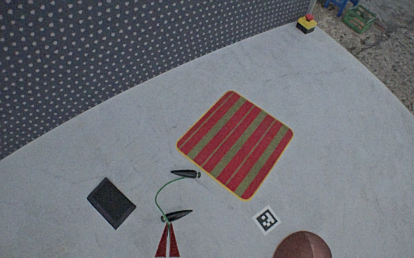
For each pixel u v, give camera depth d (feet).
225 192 1.998
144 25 1.987
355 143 2.336
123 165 2.058
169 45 2.376
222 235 1.807
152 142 2.199
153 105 2.417
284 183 2.068
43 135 2.142
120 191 1.910
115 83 2.317
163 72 2.651
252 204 1.955
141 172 2.039
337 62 3.008
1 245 1.521
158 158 2.120
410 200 2.002
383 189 2.066
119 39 1.938
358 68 2.997
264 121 2.389
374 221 1.890
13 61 1.402
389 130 2.466
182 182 2.020
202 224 1.844
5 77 1.437
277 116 2.445
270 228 1.852
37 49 1.484
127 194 1.925
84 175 1.974
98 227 1.752
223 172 2.082
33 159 1.996
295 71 2.824
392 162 2.237
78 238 1.682
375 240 1.792
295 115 2.469
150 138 2.219
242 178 2.063
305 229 1.854
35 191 1.836
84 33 1.668
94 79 2.098
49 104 1.942
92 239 1.694
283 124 2.386
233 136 2.277
